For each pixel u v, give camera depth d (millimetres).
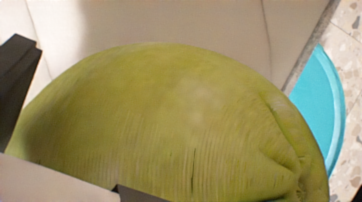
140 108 136
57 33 289
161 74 143
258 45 337
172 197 128
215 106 138
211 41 324
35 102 162
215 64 151
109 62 152
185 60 149
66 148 136
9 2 276
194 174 129
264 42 338
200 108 137
